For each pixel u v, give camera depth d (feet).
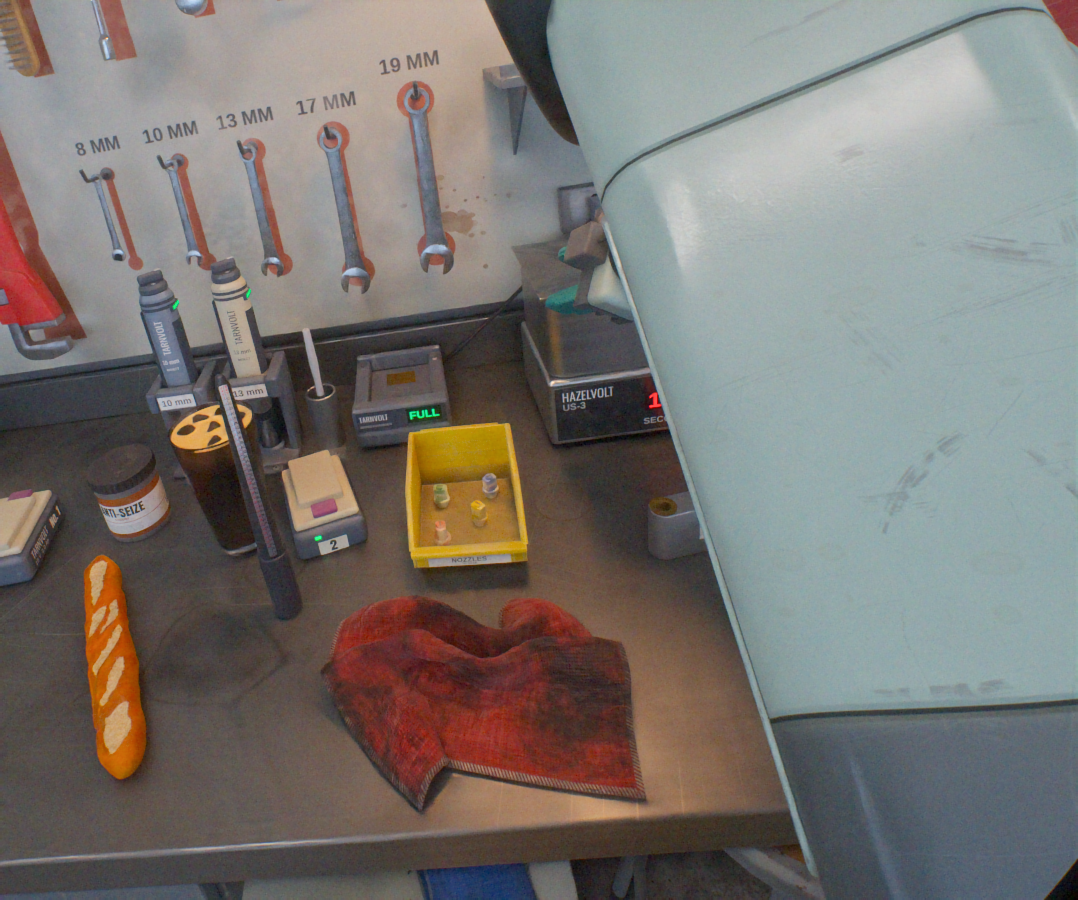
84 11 2.613
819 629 0.318
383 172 2.828
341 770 1.573
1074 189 0.303
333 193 2.870
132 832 1.526
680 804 1.385
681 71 0.410
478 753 1.535
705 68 0.402
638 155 0.415
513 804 1.441
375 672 1.747
